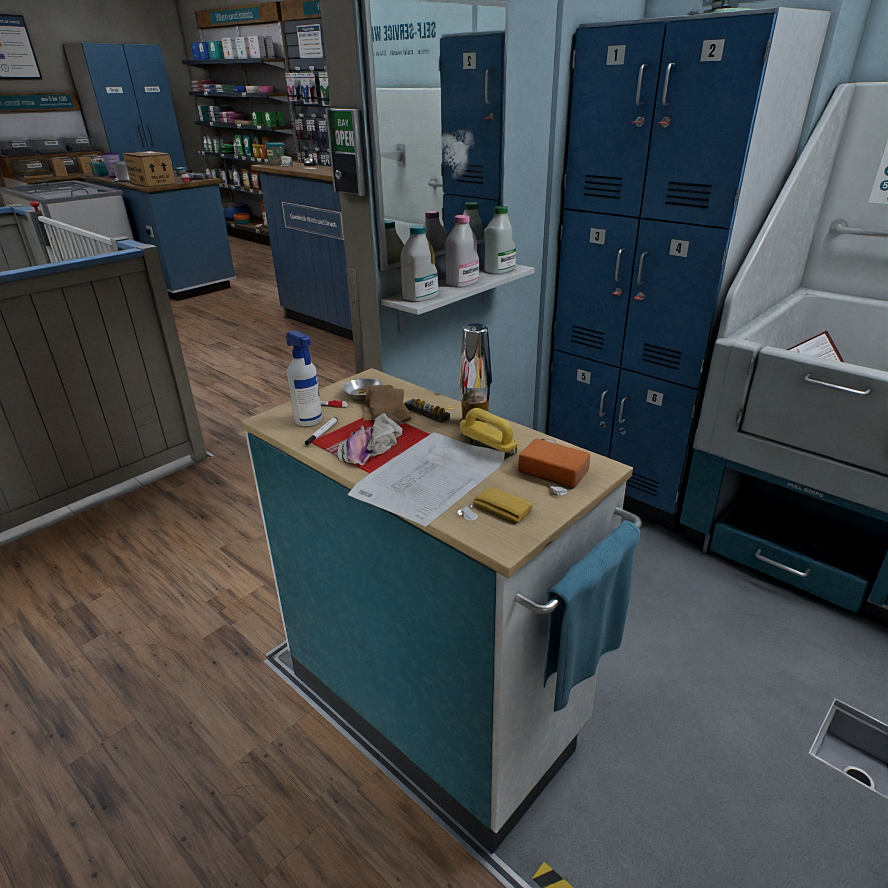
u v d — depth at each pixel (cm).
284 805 168.2
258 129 666.9
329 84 166.1
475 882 151.7
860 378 188.9
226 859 157.4
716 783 171.3
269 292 566.0
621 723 186.9
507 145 205.1
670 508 254.5
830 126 219.9
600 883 151.1
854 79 227.6
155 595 236.9
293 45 630.9
